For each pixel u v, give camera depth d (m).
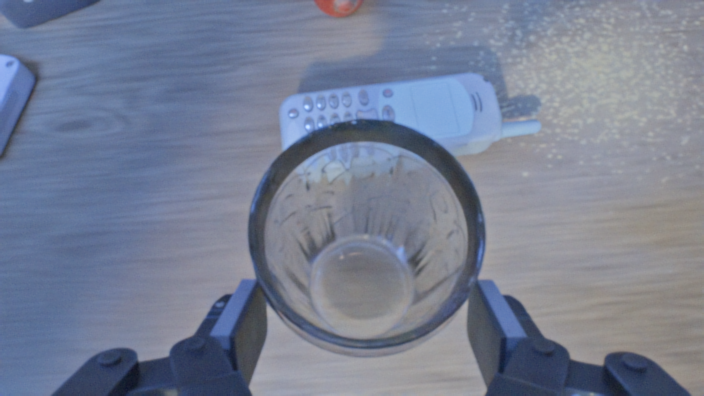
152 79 0.323
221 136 0.307
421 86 0.287
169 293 0.273
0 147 0.301
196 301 0.271
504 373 0.101
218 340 0.116
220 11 0.341
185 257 0.280
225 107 0.314
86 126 0.311
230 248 0.281
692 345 0.257
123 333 0.265
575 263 0.274
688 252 0.275
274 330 0.265
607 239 0.278
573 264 0.274
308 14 0.339
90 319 0.268
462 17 0.335
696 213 0.283
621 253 0.275
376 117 0.279
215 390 0.090
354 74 0.321
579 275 0.271
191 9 0.343
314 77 0.320
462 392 0.252
